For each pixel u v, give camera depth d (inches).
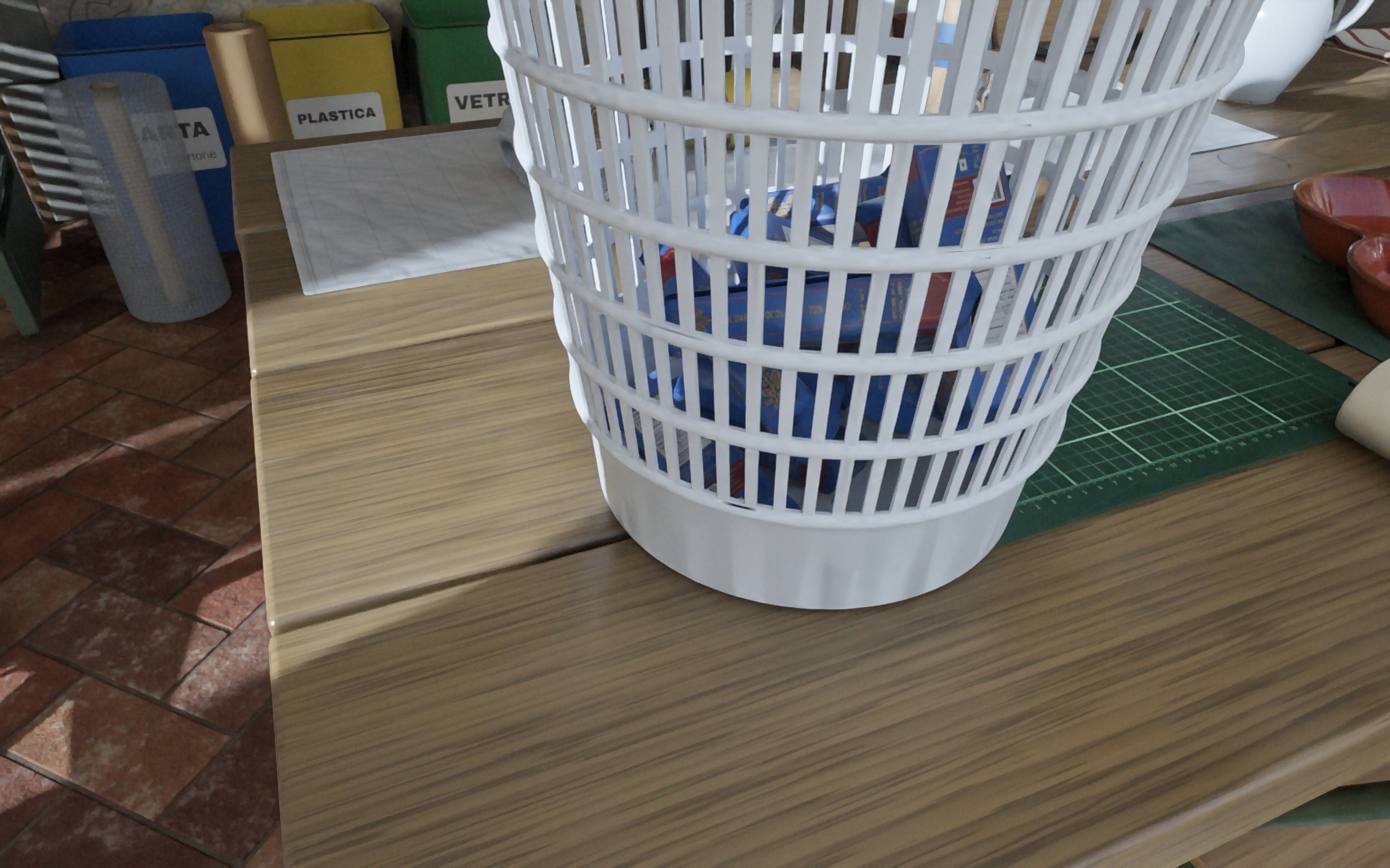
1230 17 9.59
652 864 11.60
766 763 12.80
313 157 32.03
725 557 14.64
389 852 11.68
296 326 22.51
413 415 19.51
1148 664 14.32
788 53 18.02
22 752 46.76
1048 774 12.72
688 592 15.44
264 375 20.69
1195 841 12.87
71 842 42.91
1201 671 14.22
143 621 53.95
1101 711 13.59
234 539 59.75
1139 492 17.57
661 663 14.20
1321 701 13.79
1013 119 9.04
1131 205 10.72
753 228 10.17
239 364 77.19
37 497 62.84
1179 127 10.41
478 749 12.92
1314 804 18.86
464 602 15.18
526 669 14.07
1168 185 11.26
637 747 12.98
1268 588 15.71
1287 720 13.50
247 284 24.32
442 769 12.65
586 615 14.99
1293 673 14.22
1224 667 14.29
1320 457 18.77
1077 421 19.47
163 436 68.70
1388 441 17.87
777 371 13.35
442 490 17.51
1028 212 17.06
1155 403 20.08
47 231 97.99
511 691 13.73
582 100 10.36
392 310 23.24
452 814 12.11
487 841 11.81
